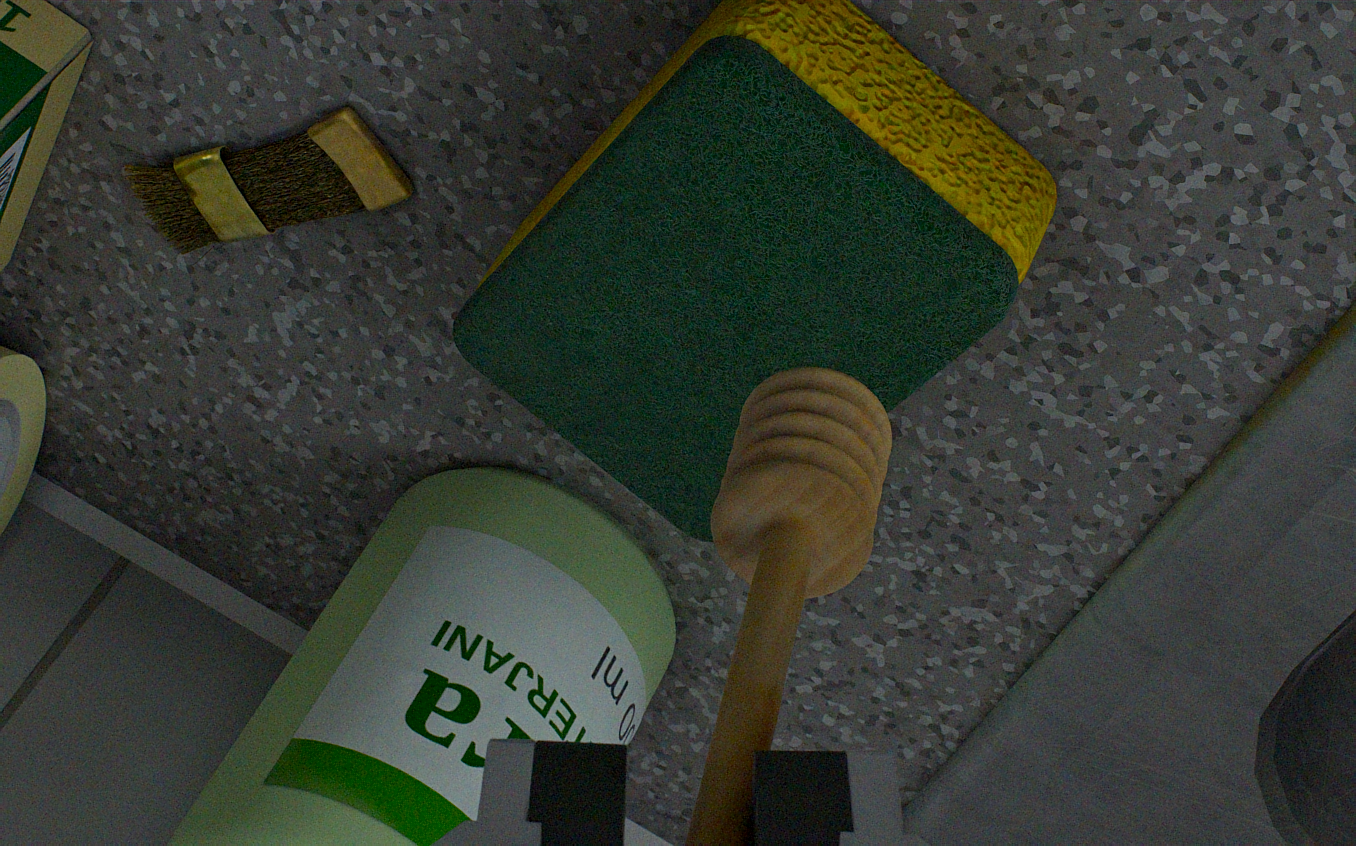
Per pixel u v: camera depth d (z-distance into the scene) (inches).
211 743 21.84
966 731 20.15
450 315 19.21
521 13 16.97
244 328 20.23
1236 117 15.38
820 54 15.37
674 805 22.33
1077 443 17.64
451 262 18.82
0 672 21.52
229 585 22.67
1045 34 15.50
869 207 15.28
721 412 16.95
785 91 15.03
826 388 12.62
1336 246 15.73
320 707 18.20
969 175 15.60
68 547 22.49
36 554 22.33
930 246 15.30
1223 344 16.57
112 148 19.40
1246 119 15.36
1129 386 17.12
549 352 17.19
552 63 17.15
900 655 19.84
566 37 16.96
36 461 22.53
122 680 21.90
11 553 22.25
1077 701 19.18
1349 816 19.93
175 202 19.35
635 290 16.49
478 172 18.10
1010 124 16.05
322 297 19.62
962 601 19.16
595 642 19.26
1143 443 17.41
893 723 20.43
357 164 18.31
